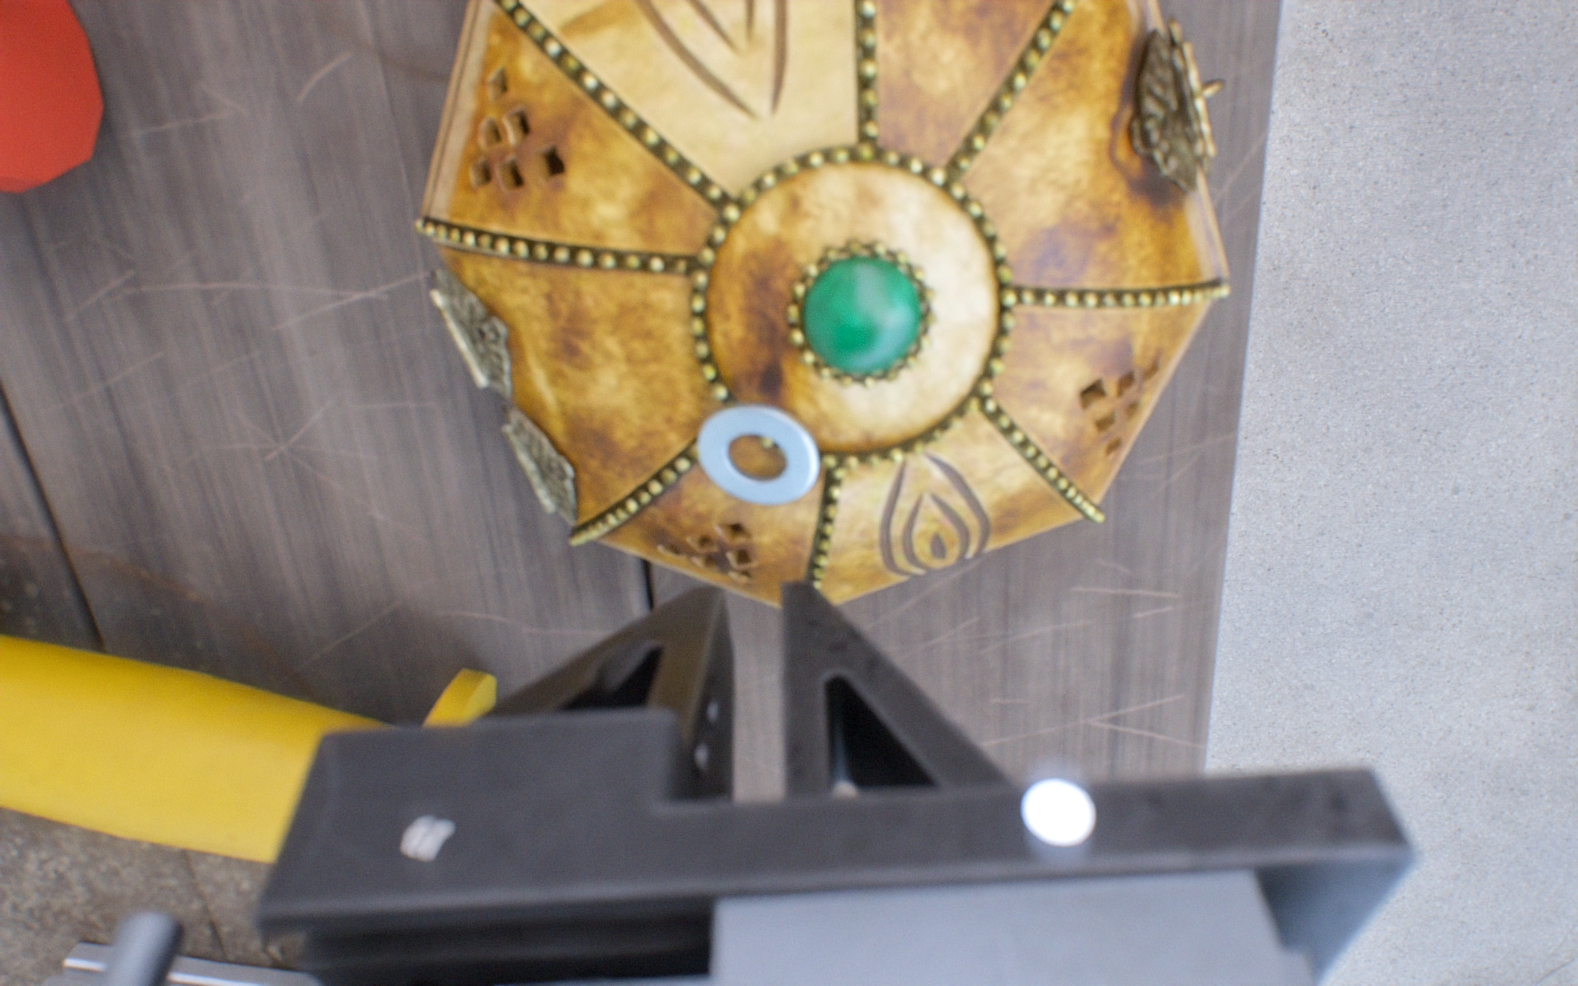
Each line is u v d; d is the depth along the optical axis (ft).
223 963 0.965
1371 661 4.075
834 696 0.394
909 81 0.465
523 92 0.500
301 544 0.797
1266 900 0.249
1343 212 3.396
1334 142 3.310
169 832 0.694
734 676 0.448
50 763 0.677
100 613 0.824
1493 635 4.018
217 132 0.677
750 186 0.468
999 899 0.239
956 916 0.237
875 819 0.247
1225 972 0.223
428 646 0.831
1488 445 3.708
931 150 0.474
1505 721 4.176
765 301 0.486
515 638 0.827
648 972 0.273
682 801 0.278
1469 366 3.594
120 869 0.930
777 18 0.466
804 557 0.576
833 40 0.462
